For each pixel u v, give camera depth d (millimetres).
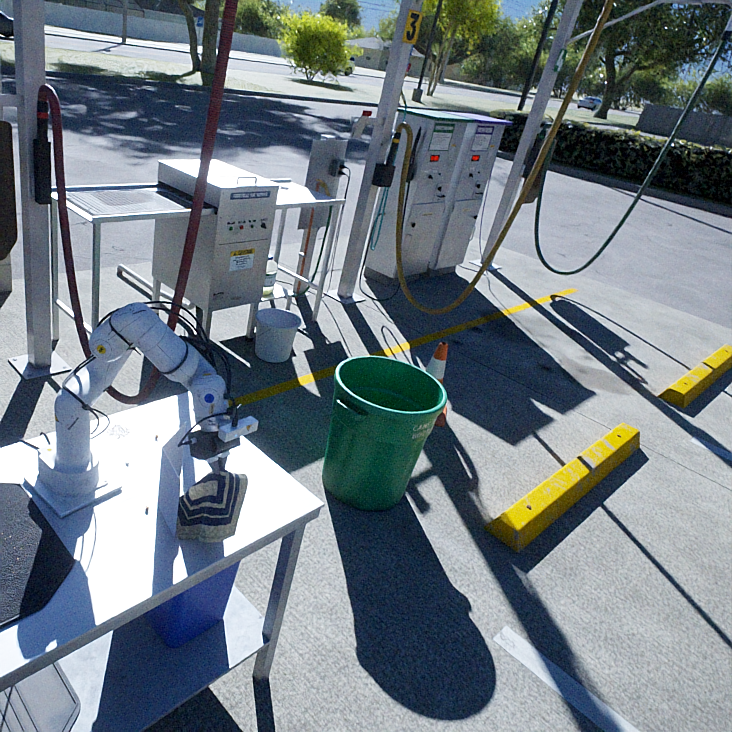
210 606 1741
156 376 2655
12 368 3330
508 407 3751
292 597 2224
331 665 2001
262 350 3789
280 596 1717
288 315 3897
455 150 5099
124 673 1654
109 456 1627
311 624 2132
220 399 1273
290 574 1695
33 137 2776
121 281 4648
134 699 1595
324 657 2024
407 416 2401
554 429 3592
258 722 1800
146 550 1357
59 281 4478
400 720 1868
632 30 45340
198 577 1345
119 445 1675
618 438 3409
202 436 1267
